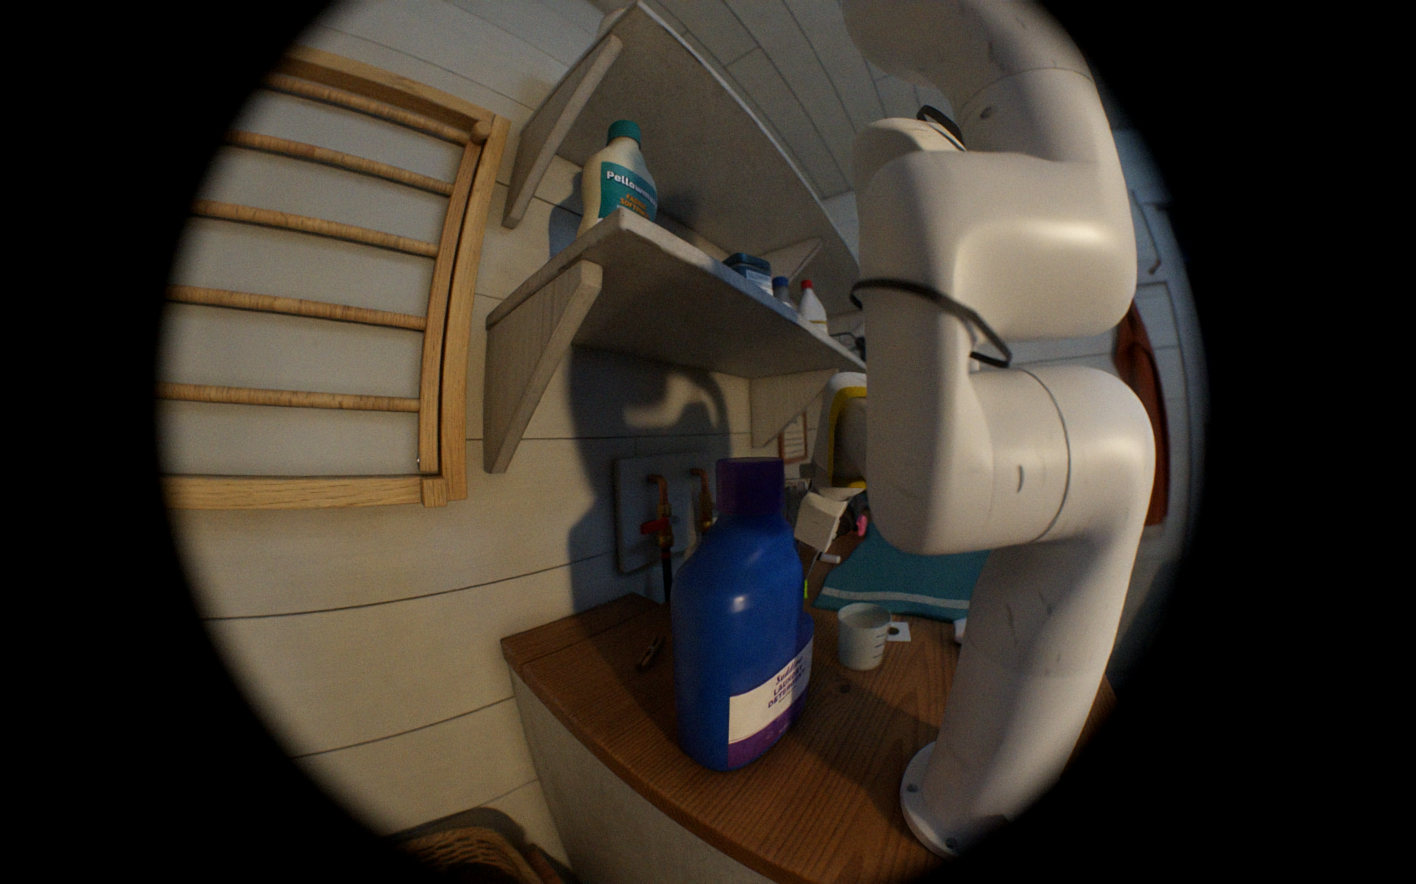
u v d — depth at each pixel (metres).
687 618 0.215
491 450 0.381
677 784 0.179
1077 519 0.094
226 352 0.169
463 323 0.360
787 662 0.226
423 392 0.323
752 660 0.202
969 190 0.089
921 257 0.103
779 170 0.580
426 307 0.350
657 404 0.667
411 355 0.335
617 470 0.563
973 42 0.083
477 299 0.414
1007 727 0.090
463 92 0.372
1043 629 0.093
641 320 0.427
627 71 0.359
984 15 0.070
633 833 0.195
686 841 0.153
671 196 0.669
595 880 0.260
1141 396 0.574
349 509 0.272
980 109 0.100
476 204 0.369
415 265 0.337
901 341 0.121
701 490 0.673
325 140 0.225
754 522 0.246
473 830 0.214
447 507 0.363
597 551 0.528
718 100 0.419
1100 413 0.090
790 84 0.877
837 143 1.136
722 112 0.443
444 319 0.345
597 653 0.373
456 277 0.353
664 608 0.504
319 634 0.212
